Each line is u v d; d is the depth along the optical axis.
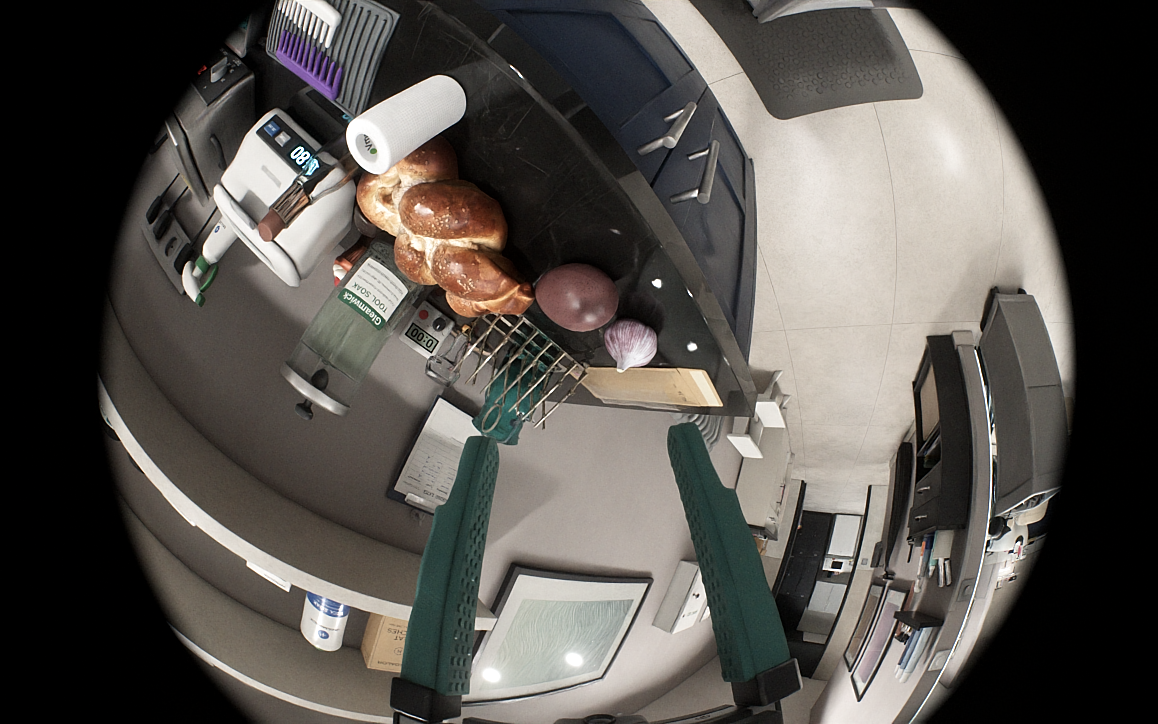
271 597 0.234
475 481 0.098
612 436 0.954
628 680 1.062
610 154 0.173
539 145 0.166
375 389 0.484
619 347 0.292
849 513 3.872
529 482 0.729
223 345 0.252
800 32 0.272
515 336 0.460
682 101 0.345
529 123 0.152
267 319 0.324
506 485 0.682
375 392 0.484
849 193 0.631
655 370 0.376
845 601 1.851
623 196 0.184
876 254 0.734
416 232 0.189
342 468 0.424
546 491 0.765
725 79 0.537
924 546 0.550
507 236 0.251
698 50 0.483
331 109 0.144
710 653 2.151
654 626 1.162
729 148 0.535
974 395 0.495
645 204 0.198
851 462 2.202
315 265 0.281
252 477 0.276
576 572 0.830
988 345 0.426
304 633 0.201
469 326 0.438
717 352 0.294
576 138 0.154
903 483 1.168
